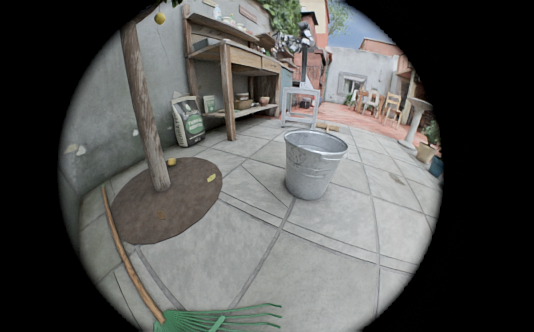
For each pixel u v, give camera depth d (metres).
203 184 0.684
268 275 0.327
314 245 0.396
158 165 0.574
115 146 0.748
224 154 0.980
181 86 1.076
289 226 0.468
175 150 1.098
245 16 1.270
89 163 0.589
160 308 0.221
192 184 0.684
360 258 0.320
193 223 0.482
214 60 1.195
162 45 0.741
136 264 0.315
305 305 0.243
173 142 1.220
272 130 1.450
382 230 0.383
